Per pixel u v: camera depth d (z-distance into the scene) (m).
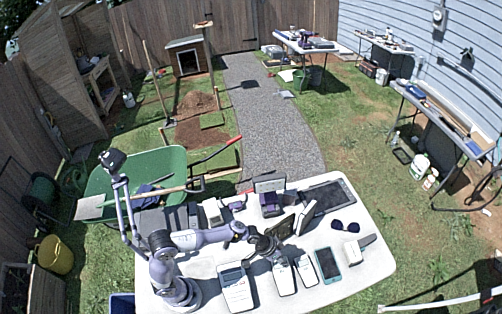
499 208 1.354
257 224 0.946
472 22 1.451
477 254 1.135
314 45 2.643
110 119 3.245
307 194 1.021
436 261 1.248
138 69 4.525
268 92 3.286
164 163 1.683
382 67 3.813
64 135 2.522
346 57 4.272
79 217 1.194
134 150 2.561
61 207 1.961
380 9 3.185
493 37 1.210
